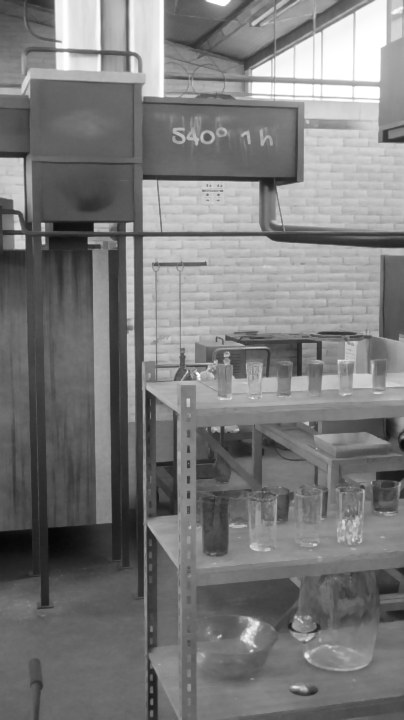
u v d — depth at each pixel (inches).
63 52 175.58
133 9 179.79
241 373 318.62
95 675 156.14
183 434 92.22
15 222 356.13
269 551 99.40
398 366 177.68
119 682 153.64
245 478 114.56
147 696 113.14
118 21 179.40
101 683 153.30
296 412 94.99
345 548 100.34
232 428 315.88
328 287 389.90
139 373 184.90
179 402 92.28
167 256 371.81
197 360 326.48
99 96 177.41
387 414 97.48
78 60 178.12
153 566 112.83
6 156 191.22
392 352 179.92
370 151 387.43
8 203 201.75
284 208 381.16
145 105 181.26
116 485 210.15
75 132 177.08
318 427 176.37
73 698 148.27
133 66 181.05
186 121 183.54
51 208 177.58
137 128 179.43
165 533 105.60
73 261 202.40
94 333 205.26
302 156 189.46
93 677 155.42
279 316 386.06
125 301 200.95
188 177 188.79
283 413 94.66
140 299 183.29
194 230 373.35
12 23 634.83
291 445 179.25
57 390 204.69
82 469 208.01
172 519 110.94
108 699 147.93
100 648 166.52
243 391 102.21
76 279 202.99
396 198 392.80
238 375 318.44
